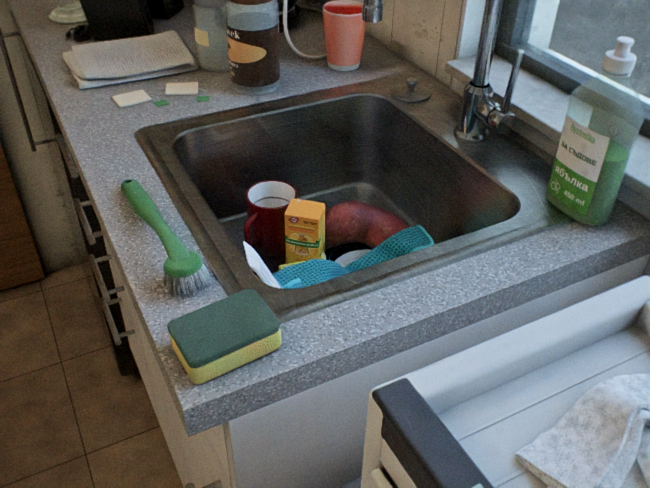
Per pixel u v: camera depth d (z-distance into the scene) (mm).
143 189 846
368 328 673
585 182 788
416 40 1179
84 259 1721
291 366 631
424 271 742
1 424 1652
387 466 576
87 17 1237
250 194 1012
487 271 747
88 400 1715
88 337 1891
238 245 1051
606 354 649
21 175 1890
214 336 616
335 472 780
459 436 569
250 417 641
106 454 1589
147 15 1318
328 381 669
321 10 1415
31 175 1904
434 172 1019
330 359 649
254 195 1025
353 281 727
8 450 1593
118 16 1246
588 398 575
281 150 1090
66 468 1557
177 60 1152
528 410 594
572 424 564
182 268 687
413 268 743
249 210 991
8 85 1736
